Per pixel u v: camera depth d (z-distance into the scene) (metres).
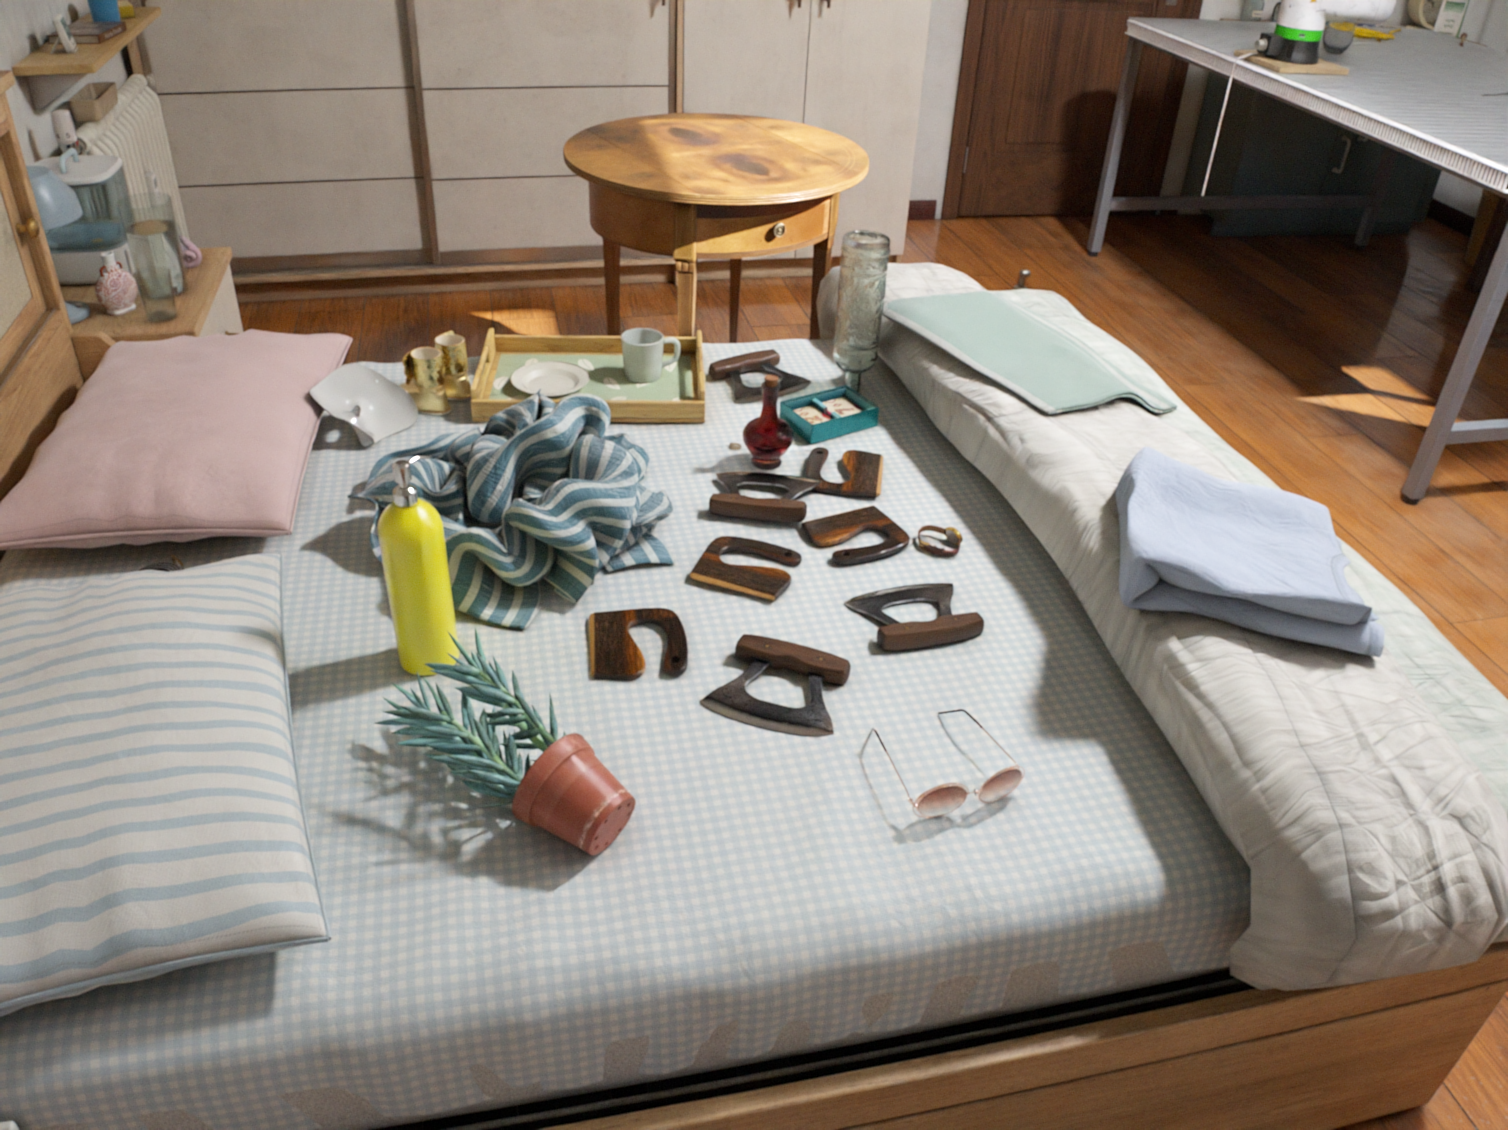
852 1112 1.198
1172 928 1.242
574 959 1.111
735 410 2.069
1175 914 1.235
